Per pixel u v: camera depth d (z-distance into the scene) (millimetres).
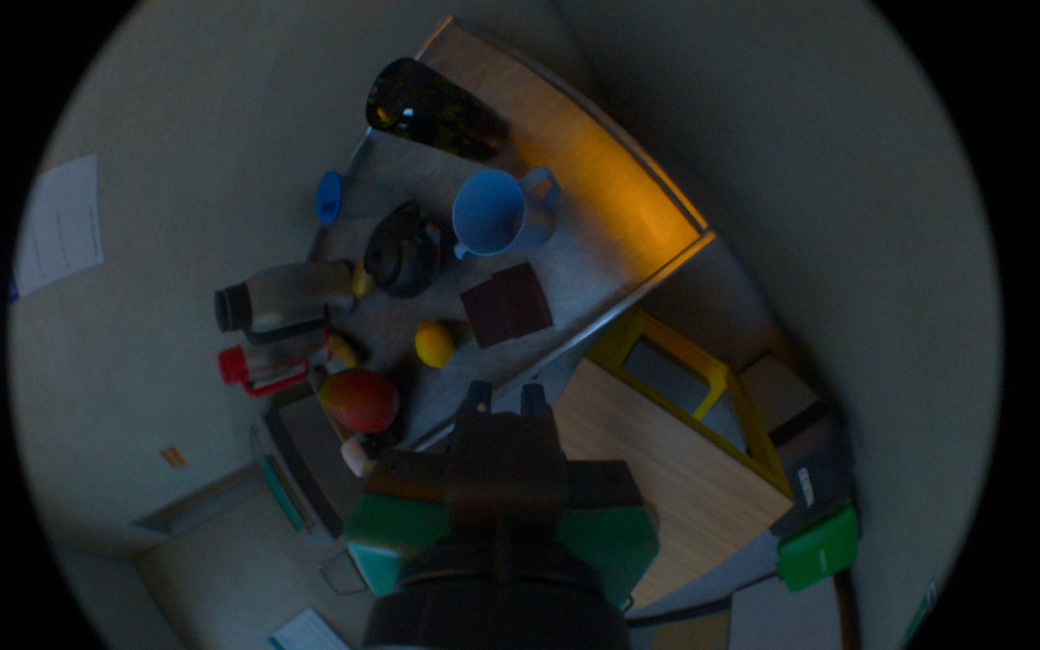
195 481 984
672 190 226
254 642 1141
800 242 342
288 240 541
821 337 452
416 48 345
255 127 285
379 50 312
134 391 379
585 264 306
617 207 274
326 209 331
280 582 1733
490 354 395
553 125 279
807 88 108
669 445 394
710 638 867
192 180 259
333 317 492
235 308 326
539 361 337
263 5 122
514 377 362
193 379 579
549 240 319
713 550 381
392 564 57
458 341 417
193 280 396
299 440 976
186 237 320
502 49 256
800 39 67
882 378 219
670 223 252
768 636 590
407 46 333
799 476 430
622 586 60
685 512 398
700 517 386
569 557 51
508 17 359
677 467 393
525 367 374
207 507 1559
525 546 51
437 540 58
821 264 306
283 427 955
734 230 682
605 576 58
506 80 286
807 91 111
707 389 802
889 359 187
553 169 295
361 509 63
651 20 219
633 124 771
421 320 444
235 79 192
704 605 1157
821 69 74
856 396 347
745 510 343
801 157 198
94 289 168
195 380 590
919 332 104
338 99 352
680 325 1022
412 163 384
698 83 280
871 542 292
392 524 60
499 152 318
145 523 758
